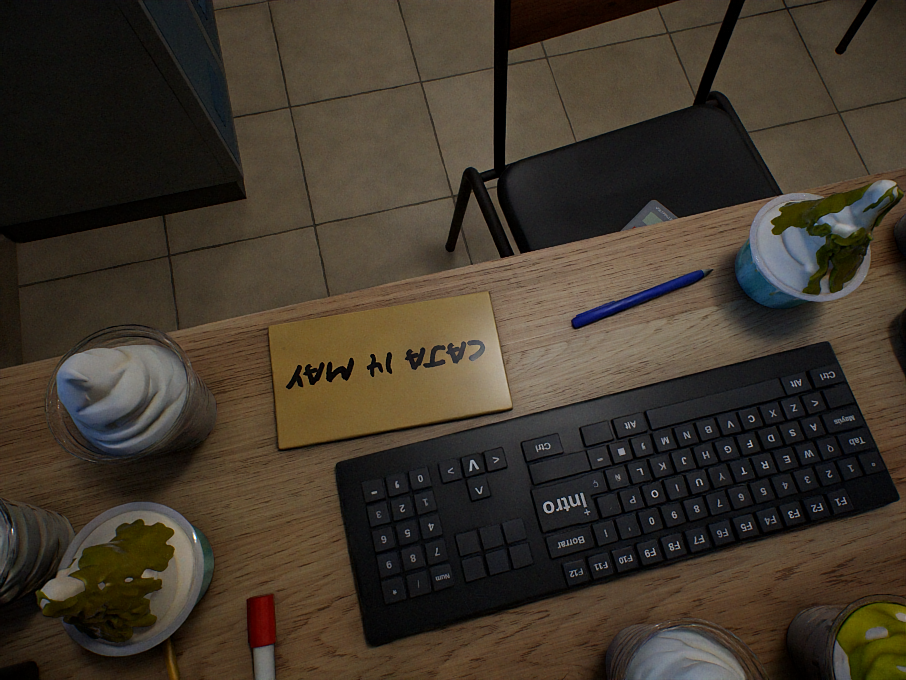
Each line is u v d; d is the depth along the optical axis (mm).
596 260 555
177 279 1329
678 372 526
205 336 526
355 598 468
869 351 536
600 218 865
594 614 469
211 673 452
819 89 1511
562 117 1472
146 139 1126
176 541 411
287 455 498
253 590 469
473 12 1557
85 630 394
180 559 408
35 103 990
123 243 1350
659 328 538
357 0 1559
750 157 900
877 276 557
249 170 1411
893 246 566
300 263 1346
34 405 506
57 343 1281
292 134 1441
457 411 504
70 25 876
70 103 1007
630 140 903
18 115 1005
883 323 544
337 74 1493
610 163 889
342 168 1418
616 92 1496
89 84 980
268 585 470
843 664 388
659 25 1558
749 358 532
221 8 1542
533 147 1446
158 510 484
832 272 468
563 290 546
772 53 1540
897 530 493
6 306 1258
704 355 531
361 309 537
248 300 1318
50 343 1281
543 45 1532
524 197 871
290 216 1379
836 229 437
